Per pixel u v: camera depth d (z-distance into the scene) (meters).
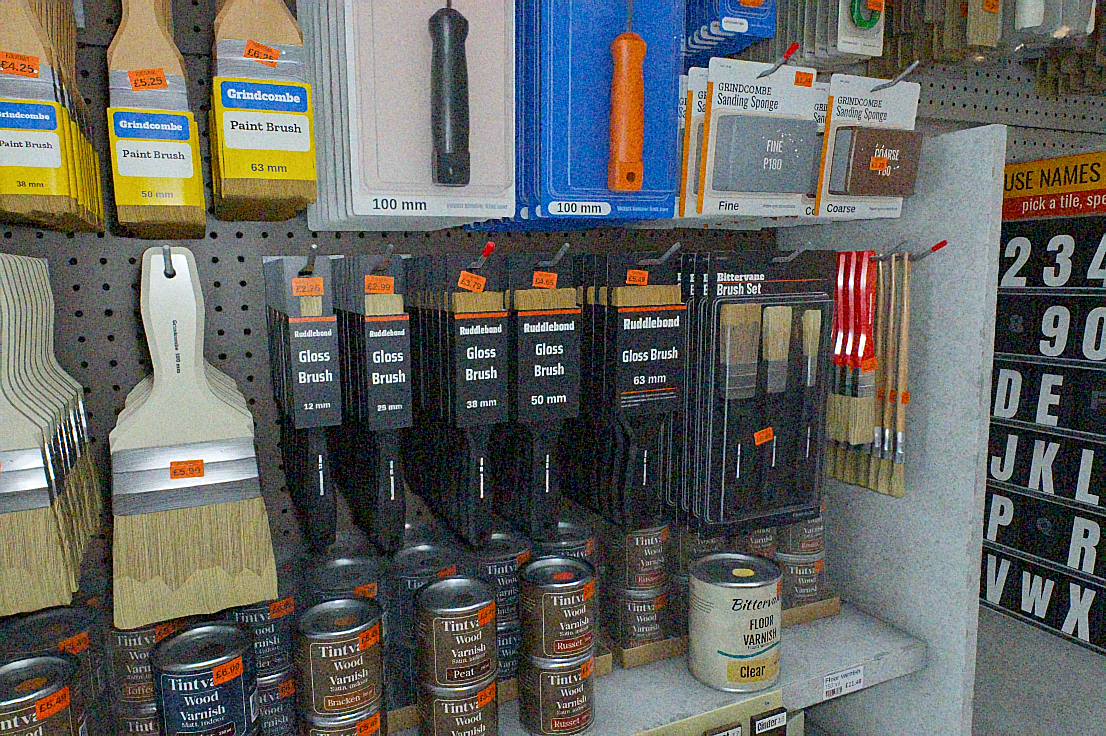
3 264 0.539
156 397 0.532
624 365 0.696
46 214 0.517
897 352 0.896
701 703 0.774
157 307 0.525
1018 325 1.181
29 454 0.514
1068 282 1.096
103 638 0.708
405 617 0.743
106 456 0.757
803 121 0.719
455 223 0.738
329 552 0.803
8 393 0.526
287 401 0.633
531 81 0.683
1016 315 1.183
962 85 1.185
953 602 0.852
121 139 0.511
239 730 0.594
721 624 0.786
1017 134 1.249
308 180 0.561
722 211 0.738
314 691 0.622
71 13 0.669
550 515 0.692
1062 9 0.916
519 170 0.726
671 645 0.863
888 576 0.933
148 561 0.538
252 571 0.569
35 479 0.517
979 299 0.796
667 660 0.860
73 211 0.517
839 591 1.010
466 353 0.614
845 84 0.769
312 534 0.600
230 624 0.635
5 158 0.481
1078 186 1.089
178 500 0.542
